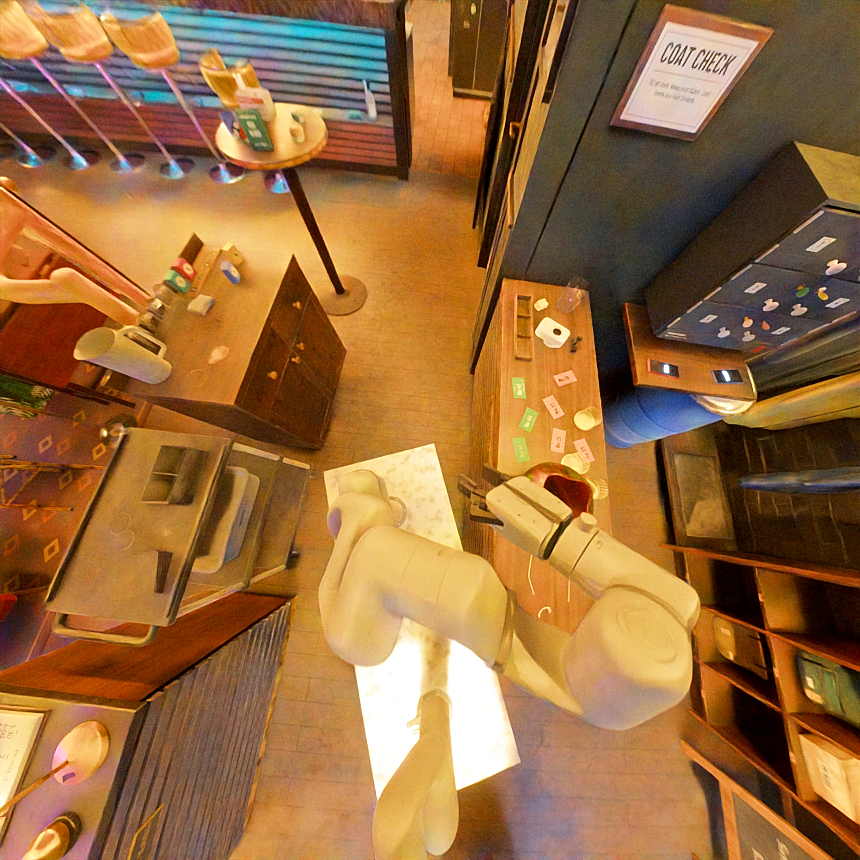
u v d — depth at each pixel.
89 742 0.569
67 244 1.107
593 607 0.216
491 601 0.245
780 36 0.470
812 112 0.556
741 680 1.239
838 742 0.887
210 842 0.905
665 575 0.239
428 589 0.236
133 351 0.776
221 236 2.275
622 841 1.231
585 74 0.552
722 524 1.635
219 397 0.888
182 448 0.853
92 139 2.504
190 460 0.817
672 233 0.856
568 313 1.069
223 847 0.985
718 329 0.930
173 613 0.746
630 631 0.182
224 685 0.921
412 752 0.530
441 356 2.022
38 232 1.032
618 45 0.515
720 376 1.061
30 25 1.702
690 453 1.752
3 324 1.167
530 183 0.770
